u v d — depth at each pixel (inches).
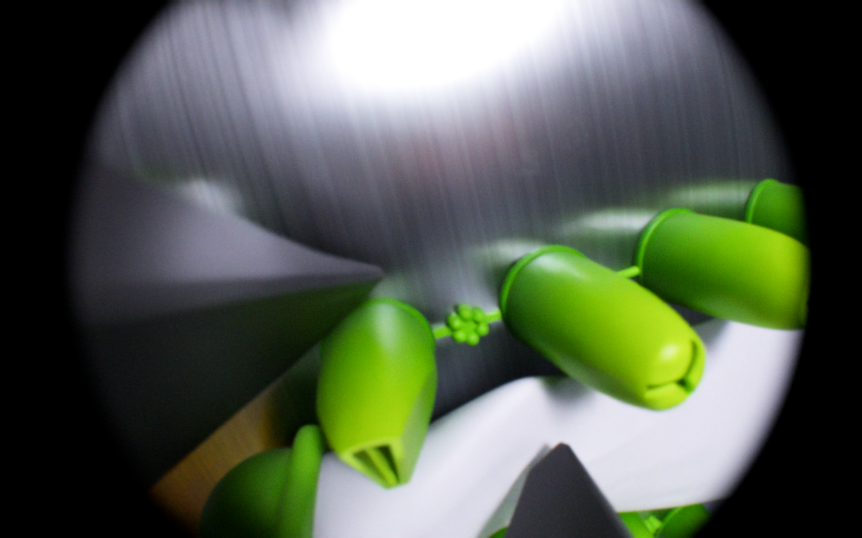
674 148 3.76
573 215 3.71
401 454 2.02
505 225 3.59
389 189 3.30
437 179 3.36
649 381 2.03
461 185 3.42
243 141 2.97
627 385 2.15
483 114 3.30
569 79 3.37
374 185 3.27
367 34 2.96
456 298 3.68
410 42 3.04
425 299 3.61
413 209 3.38
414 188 3.34
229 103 2.87
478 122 3.31
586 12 3.24
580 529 2.07
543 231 3.69
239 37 2.76
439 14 3.02
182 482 3.58
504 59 3.22
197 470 3.58
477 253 3.61
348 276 2.02
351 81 3.03
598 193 3.71
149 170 2.85
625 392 2.19
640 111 3.59
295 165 3.10
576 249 3.81
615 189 3.73
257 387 2.07
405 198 3.35
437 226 3.47
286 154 3.06
